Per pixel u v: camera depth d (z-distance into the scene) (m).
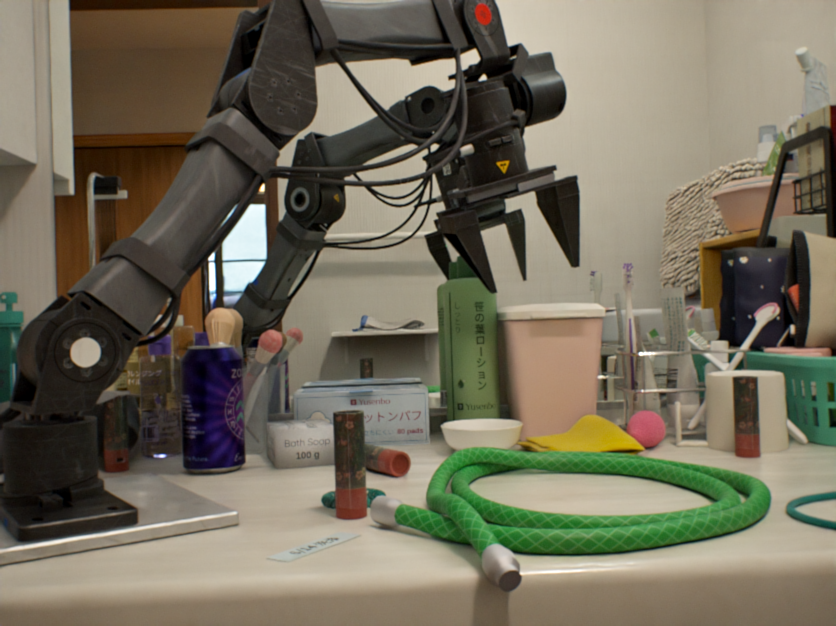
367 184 0.721
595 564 0.487
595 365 0.941
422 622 0.476
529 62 0.906
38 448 0.601
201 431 0.806
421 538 0.552
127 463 0.849
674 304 0.950
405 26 0.801
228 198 0.688
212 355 0.811
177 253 0.661
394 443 0.960
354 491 0.610
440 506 0.552
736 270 1.047
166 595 0.472
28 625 0.468
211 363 0.807
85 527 0.554
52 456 0.603
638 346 0.940
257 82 0.700
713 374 0.869
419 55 0.798
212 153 0.683
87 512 0.570
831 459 0.785
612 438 0.842
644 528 0.508
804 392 0.882
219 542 0.559
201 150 0.696
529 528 0.512
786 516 0.578
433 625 0.476
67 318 0.614
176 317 0.674
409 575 0.481
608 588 0.481
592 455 0.776
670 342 0.964
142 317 0.644
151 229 0.656
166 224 0.658
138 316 0.642
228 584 0.477
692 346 0.986
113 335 0.625
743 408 0.806
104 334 0.621
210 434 0.806
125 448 0.847
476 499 0.602
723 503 0.563
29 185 1.043
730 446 0.845
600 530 0.503
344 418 0.611
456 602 0.477
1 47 0.952
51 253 1.043
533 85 0.899
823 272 0.993
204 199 0.675
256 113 0.699
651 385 0.929
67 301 0.663
